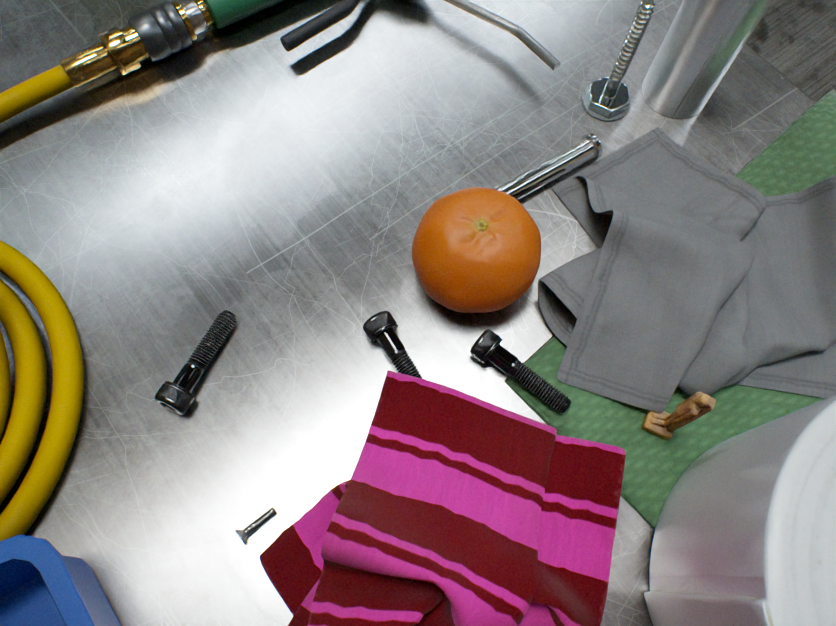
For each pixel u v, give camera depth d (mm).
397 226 361
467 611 257
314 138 380
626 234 321
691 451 319
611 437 320
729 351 314
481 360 323
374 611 266
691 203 362
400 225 361
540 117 394
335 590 274
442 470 302
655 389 317
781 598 197
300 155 376
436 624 274
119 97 385
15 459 294
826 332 339
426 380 314
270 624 284
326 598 272
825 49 1638
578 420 322
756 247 356
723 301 318
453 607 264
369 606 268
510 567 275
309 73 398
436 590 276
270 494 304
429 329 339
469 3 404
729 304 330
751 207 347
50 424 299
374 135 383
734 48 348
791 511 206
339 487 294
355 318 339
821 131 392
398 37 412
